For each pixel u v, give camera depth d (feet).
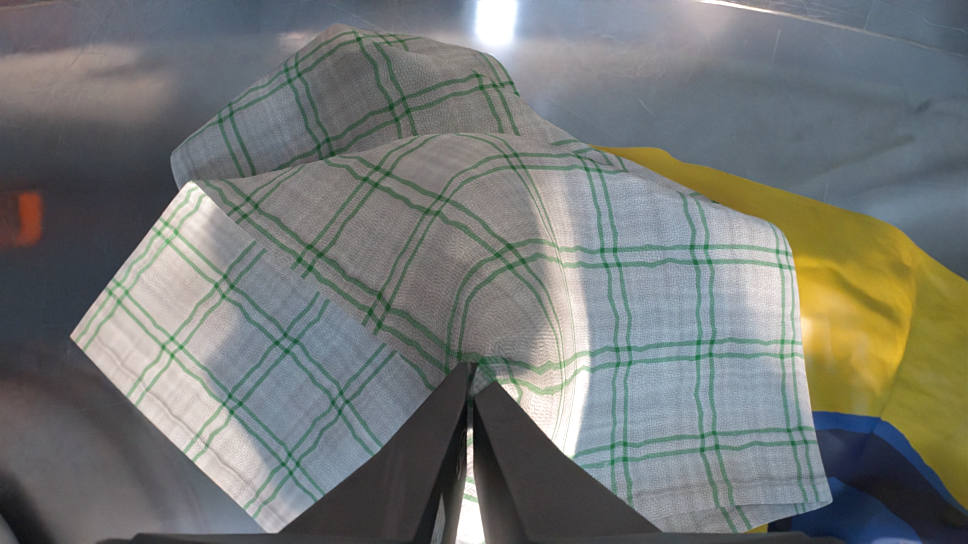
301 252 0.613
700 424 0.667
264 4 0.782
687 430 0.665
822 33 0.836
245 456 0.736
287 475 0.722
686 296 0.670
